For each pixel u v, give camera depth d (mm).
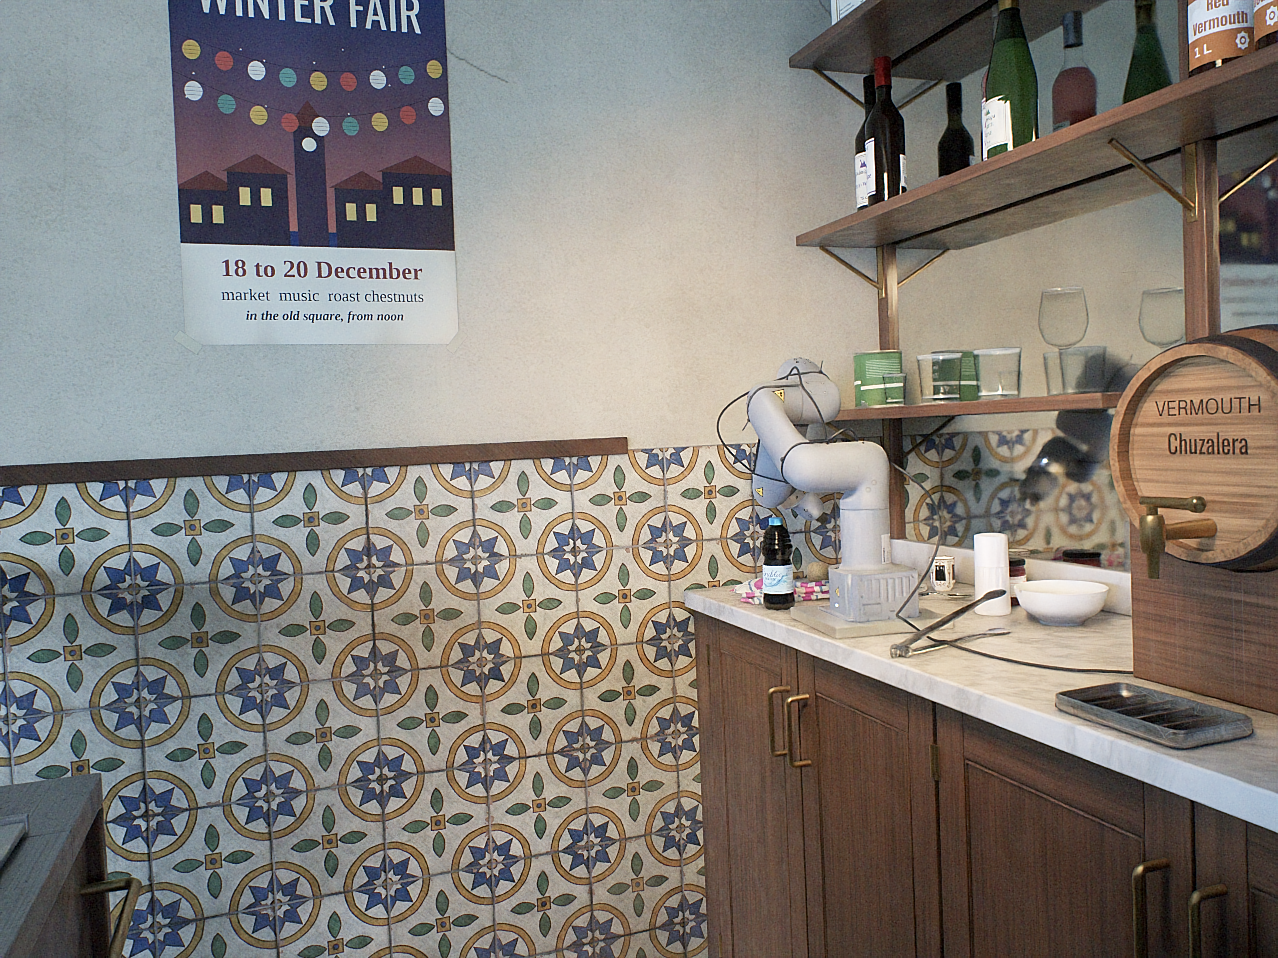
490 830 1977
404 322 1899
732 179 2124
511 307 1970
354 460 1864
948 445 2064
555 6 1987
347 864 1886
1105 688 1161
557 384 2004
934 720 1349
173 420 1770
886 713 1450
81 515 1724
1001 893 1237
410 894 1927
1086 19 1664
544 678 2008
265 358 1819
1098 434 1689
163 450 1765
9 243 1679
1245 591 1109
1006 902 1230
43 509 1705
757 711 1850
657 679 2090
